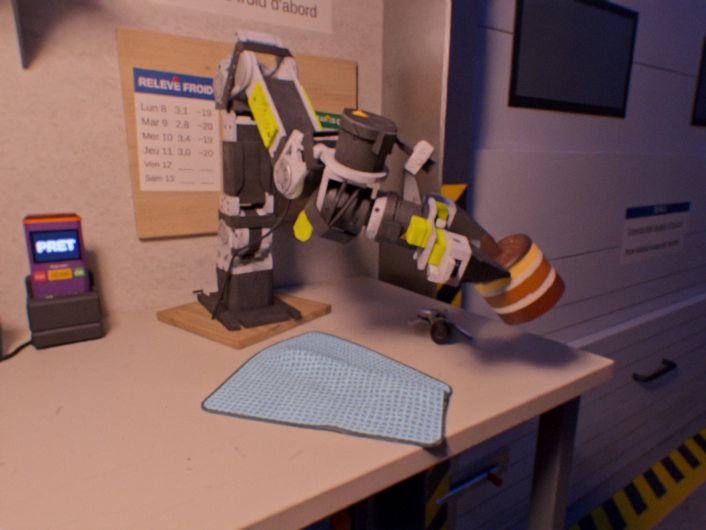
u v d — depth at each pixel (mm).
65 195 775
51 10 718
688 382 2026
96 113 777
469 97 951
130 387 570
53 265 696
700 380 2108
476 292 1183
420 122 983
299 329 769
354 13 1007
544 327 1390
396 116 1046
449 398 542
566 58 1267
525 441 1368
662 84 1590
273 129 580
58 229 690
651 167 1566
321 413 503
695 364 2036
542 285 508
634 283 1661
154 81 802
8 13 691
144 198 829
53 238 689
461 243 467
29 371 614
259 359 644
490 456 1276
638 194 1552
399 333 751
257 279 786
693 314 1907
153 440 460
